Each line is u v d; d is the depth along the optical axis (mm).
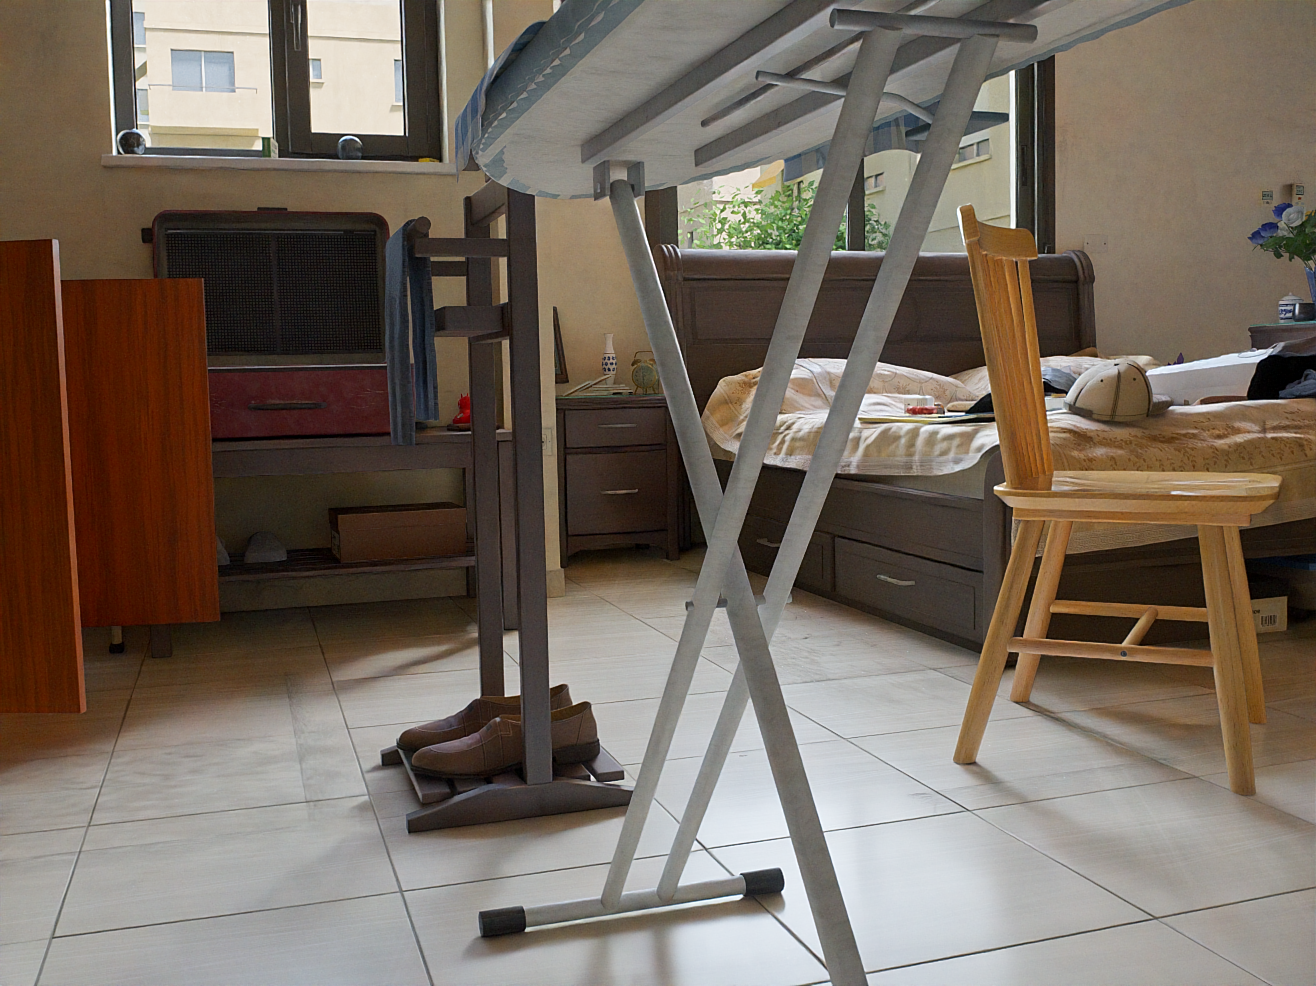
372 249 3632
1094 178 5319
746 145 1240
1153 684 2556
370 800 1958
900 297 932
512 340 1801
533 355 1810
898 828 1784
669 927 1480
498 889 1601
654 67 993
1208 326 5556
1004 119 1003
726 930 1468
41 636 2011
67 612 2004
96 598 2749
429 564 3245
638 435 4341
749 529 4083
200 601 2786
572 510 4299
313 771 2103
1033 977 1333
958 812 1846
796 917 1498
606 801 1892
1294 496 2878
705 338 4647
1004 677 2648
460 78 3697
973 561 2842
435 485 3764
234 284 3510
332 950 1434
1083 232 5321
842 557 3458
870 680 2649
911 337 4910
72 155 3394
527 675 1843
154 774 2099
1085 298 5138
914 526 3093
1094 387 2869
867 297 4851
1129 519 1972
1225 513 1888
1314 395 3078
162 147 3577
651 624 3299
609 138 1228
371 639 3179
